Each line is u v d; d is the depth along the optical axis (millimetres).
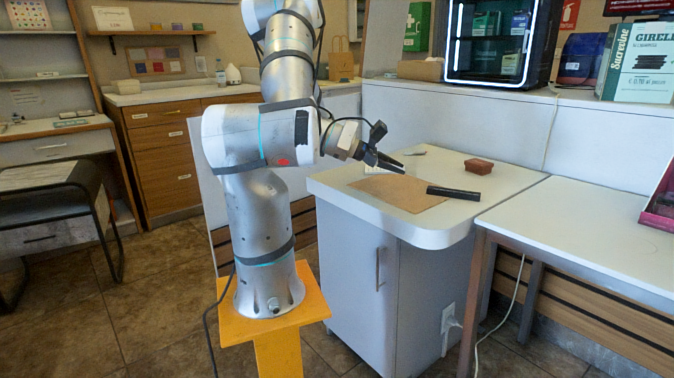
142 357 1532
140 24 2582
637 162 1145
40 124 2193
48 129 2060
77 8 2341
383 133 1029
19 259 2155
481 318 1678
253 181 663
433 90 1660
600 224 961
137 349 1572
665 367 1222
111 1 2441
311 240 2061
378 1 1847
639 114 1112
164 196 2521
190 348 1572
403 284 1165
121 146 2499
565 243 877
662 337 1206
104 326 1703
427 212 1045
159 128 2379
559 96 1315
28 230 1690
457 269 1381
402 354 1291
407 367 1344
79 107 2474
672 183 1041
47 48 2286
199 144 1495
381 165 1059
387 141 1974
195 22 2805
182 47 2795
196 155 1498
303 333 1641
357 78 3746
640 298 752
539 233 923
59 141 2093
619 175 1191
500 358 1496
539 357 1497
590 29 2569
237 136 622
